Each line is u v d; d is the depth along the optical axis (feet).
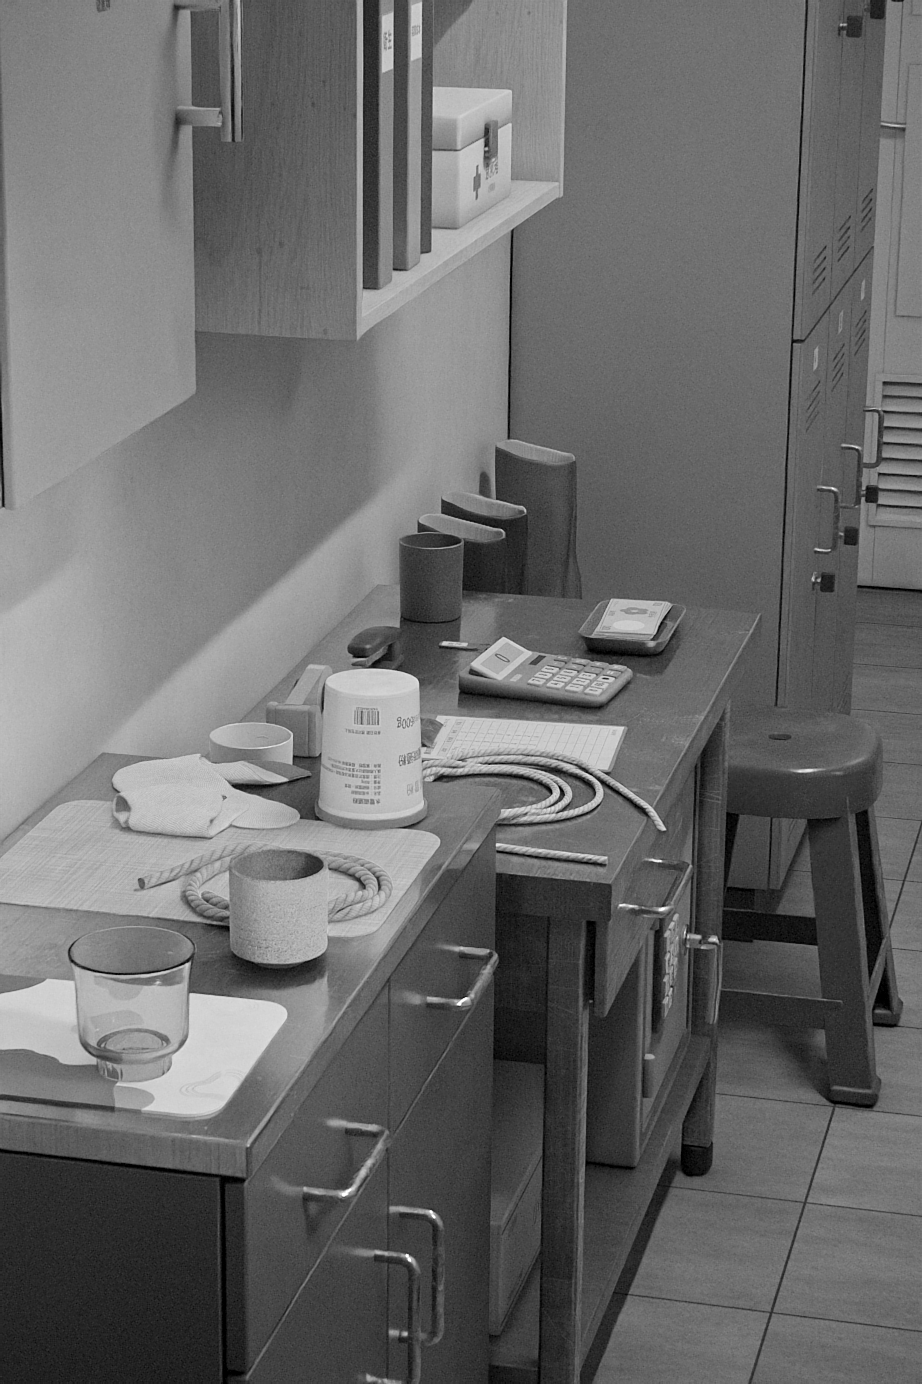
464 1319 9.992
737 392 15.348
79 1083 7.691
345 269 9.744
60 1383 7.717
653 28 14.937
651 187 15.157
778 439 15.367
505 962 10.414
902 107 21.565
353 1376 8.623
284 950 8.337
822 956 14.250
